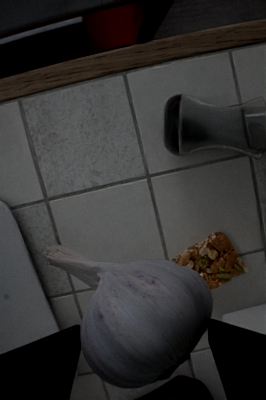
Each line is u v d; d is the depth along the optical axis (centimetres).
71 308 46.9
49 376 14.0
